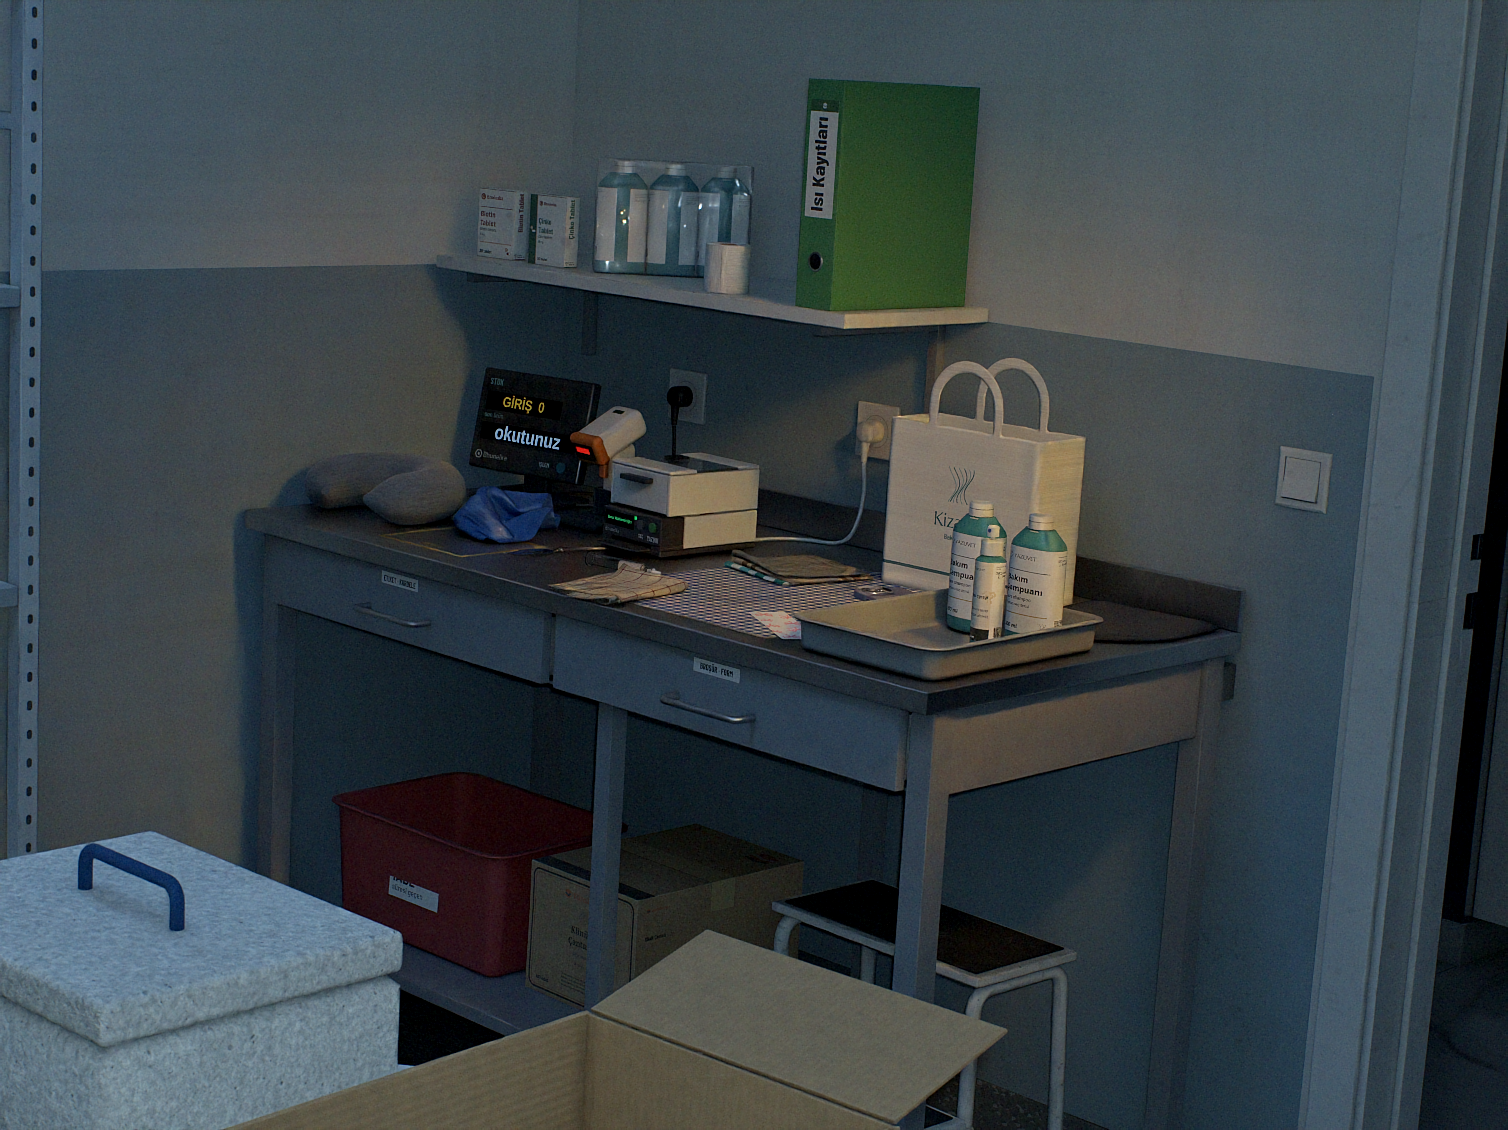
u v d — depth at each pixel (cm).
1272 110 362.0
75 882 190.3
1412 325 348.8
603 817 373.9
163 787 422.2
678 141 441.4
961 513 380.1
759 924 407.4
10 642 347.4
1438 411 348.9
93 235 396.4
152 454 410.1
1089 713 352.5
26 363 339.7
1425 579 353.9
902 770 332.2
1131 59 377.2
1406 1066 370.9
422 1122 174.3
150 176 401.6
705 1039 179.7
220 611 424.1
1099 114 381.9
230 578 424.4
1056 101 387.0
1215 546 375.1
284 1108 179.1
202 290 411.4
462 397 451.6
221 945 179.2
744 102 430.1
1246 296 367.7
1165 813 385.5
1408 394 350.2
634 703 363.5
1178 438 377.7
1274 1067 376.5
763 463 434.7
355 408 436.1
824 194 378.0
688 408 444.4
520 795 441.4
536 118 452.6
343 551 403.0
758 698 346.9
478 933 410.5
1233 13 364.8
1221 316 370.8
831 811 431.6
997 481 375.2
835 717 337.7
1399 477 352.3
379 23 426.3
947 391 406.3
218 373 416.1
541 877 403.6
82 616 406.3
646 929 390.6
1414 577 353.6
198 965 175.1
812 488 427.7
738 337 435.9
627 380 455.2
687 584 375.4
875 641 334.3
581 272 419.1
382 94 429.2
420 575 390.8
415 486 411.0
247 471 423.1
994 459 375.2
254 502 425.1
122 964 174.5
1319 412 361.3
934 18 401.2
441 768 462.6
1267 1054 377.1
